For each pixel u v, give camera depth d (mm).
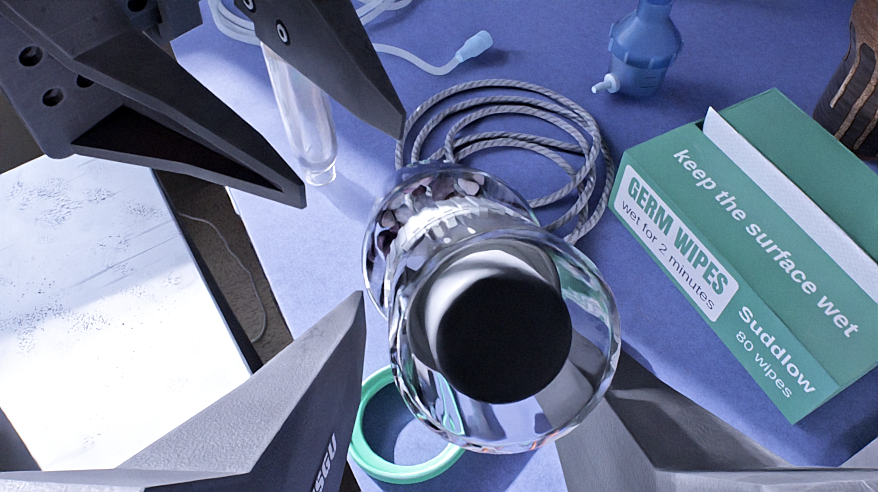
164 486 54
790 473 61
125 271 460
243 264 1460
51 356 419
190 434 78
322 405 96
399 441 317
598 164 424
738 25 515
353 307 116
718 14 523
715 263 327
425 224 91
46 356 419
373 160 427
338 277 373
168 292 449
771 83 472
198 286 452
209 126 140
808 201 314
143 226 484
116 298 446
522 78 475
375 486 304
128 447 383
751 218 333
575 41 501
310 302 364
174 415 396
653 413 82
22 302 444
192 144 165
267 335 1354
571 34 506
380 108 161
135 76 140
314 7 160
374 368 340
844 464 303
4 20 134
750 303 313
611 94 464
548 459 311
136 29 144
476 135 433
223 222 1532
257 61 489
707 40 502
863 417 320
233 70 484
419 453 313
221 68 485
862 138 411
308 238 390
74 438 386
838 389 287
